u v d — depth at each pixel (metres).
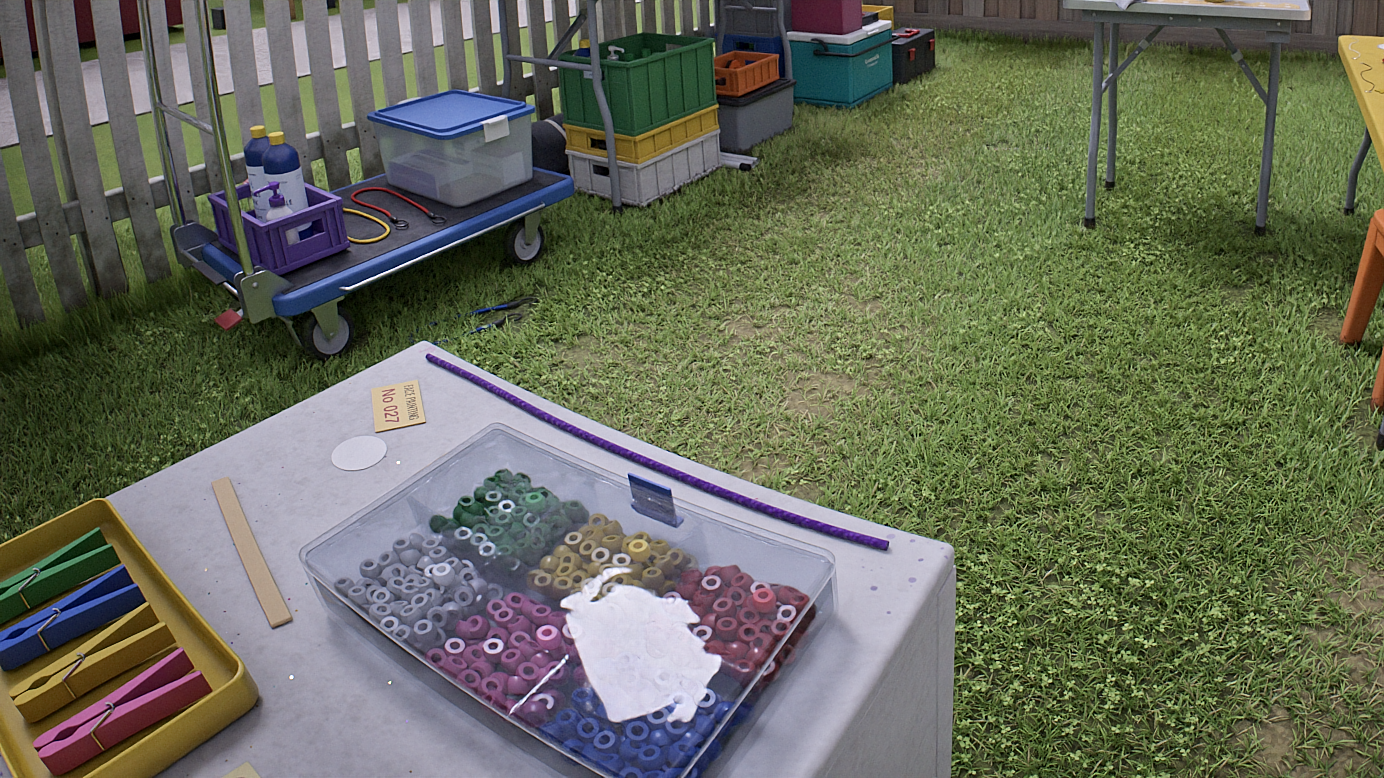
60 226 1.270
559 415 0.387
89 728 0.127
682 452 1.231
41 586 0.175
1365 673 0.729
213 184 1.657
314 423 0.346
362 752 0.172
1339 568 0.915
